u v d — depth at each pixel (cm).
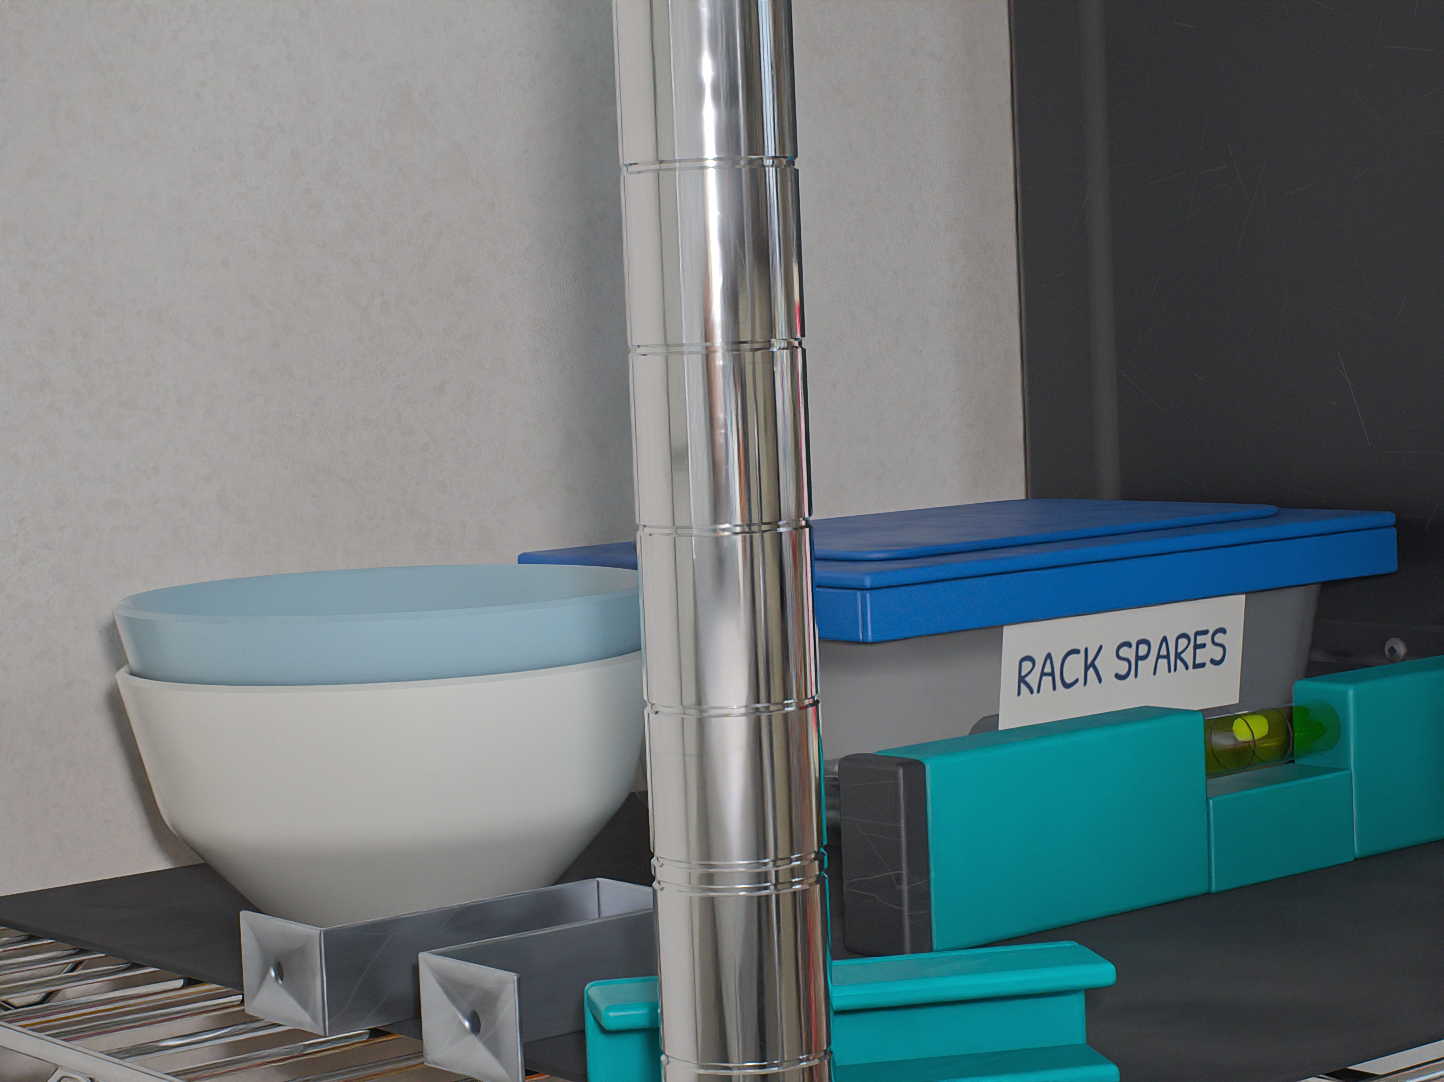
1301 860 69.8
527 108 88.0
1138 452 91.5
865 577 71.1
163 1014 61.9
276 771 64.8
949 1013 52.9
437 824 65.1
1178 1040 55.0
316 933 58.0
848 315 95.8
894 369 97.0
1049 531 77.5
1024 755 64.1
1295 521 80.5
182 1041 59.5
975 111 98.8
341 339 84.4
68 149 79.2
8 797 78.7
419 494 86.1
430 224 86.1
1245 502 88.5
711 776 44.5
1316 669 87.8
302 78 83.4
